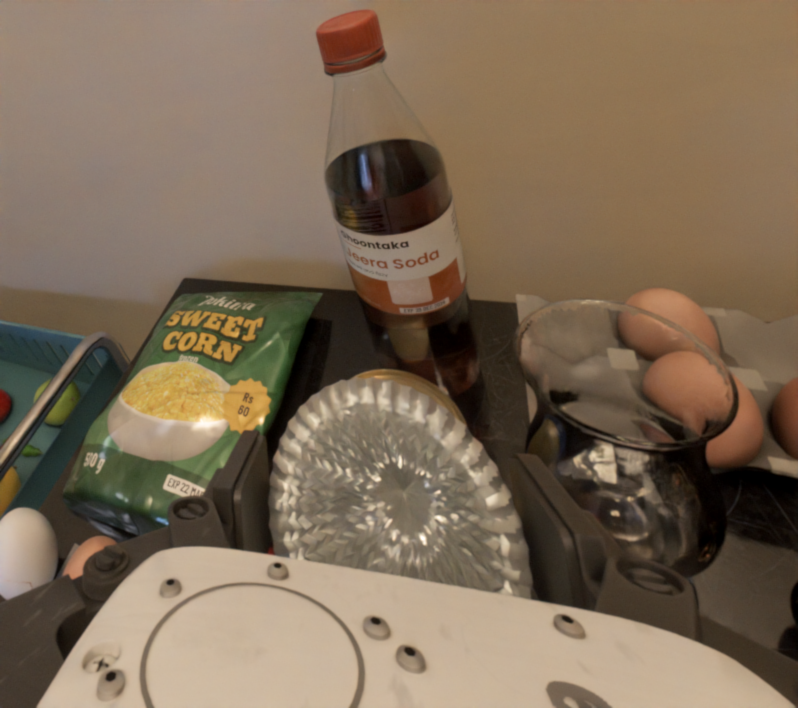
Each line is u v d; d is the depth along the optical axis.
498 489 0.120
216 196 0.462
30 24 0.456
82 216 0.588
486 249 0.359
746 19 0.231
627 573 0.090
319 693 0.057
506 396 0.310
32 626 0.092
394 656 0.062
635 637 0.067
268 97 0.377
